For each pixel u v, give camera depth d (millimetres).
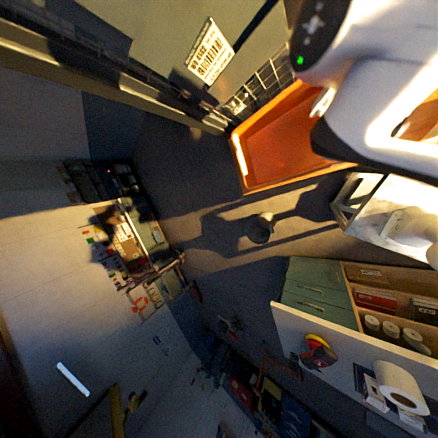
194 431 3347
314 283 1068
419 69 101
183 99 398
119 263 3735
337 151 171
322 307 865
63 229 2945
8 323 2246
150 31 209
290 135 509
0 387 2039
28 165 2624
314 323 776
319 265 1245
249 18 232
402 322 683
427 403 533
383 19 93
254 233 1588
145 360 3947
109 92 283
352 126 147
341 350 725
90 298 3172
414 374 529
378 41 102
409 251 527
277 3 206
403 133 344
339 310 814
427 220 403
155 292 4442
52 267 2753
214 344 5206
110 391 3110
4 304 2240
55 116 1936
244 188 748
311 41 120
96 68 239
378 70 114
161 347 4373
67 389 2681
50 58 200
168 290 4412
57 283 2782
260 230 1683
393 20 92
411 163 127
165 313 4628
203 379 4375
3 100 1488
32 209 2619
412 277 942
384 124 137
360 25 99
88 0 147
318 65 127
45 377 2482
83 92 1747
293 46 135
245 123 490
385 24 94
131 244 4019
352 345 669
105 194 3647
